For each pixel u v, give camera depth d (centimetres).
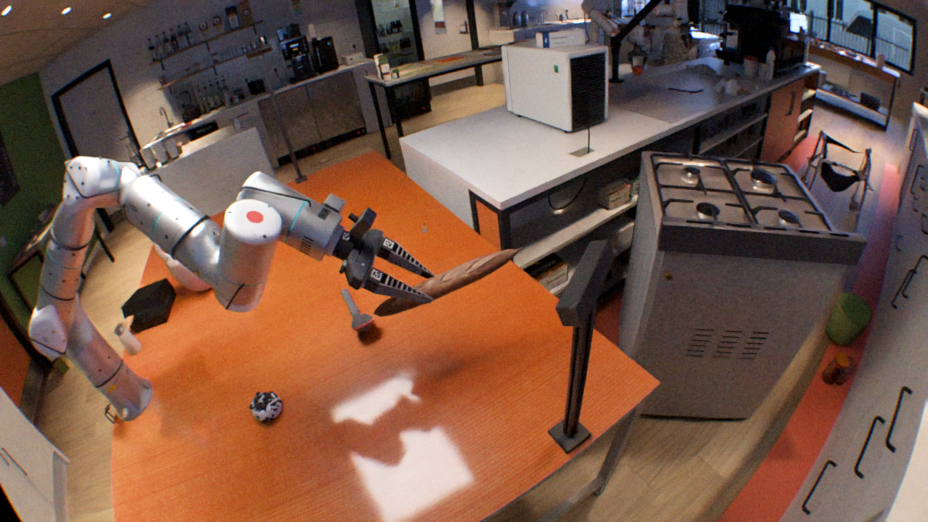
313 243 64.0
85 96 289.3
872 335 120.1
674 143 188.3
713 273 89.2
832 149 315.2
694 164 124.7
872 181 254.5
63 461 108.9
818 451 102.8
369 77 333.9
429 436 68.8
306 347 90.8
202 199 253.9
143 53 312.9
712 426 128.8
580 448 63.0
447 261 113.3
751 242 79.0
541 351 82.9
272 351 90.3
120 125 337.0
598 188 175.8
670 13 211.3
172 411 73.9
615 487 118.1
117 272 283.1
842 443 78.1
